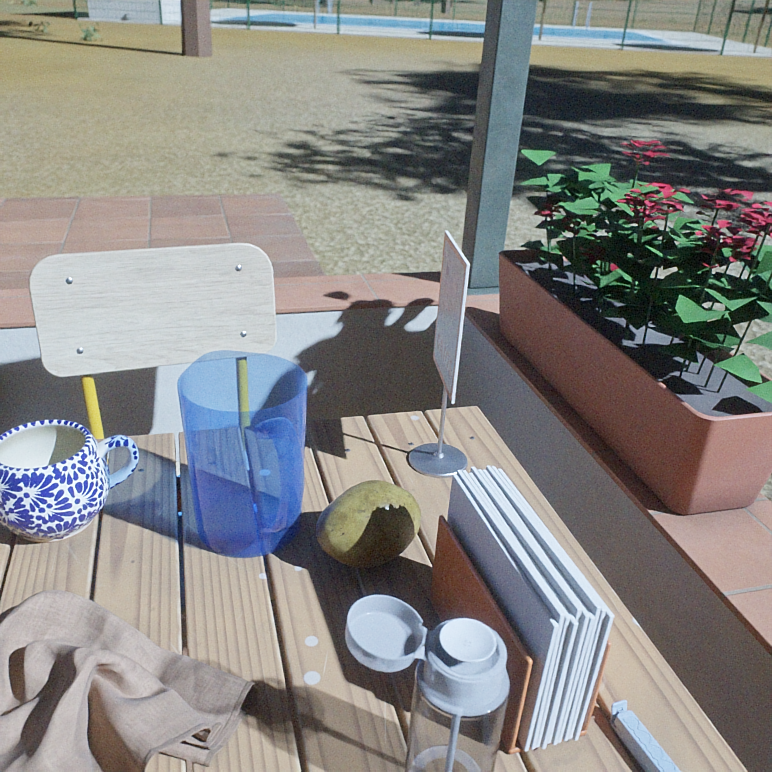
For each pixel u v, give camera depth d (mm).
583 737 513
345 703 529
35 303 1115
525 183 1237
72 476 636
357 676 550
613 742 510
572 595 457
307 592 624
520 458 1277
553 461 1159
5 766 449
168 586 623
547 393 1175
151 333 1188
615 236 1018
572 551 684
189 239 3820
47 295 1117
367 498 627
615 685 553
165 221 4080
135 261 1145
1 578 629
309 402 1558
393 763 490
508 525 518
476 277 1562
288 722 514
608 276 1073
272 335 1257
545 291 1154
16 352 1360
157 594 615
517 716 479
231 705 512
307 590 626
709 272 861
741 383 937
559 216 1285
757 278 856
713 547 860
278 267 3503
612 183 1095
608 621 450
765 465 886
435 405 1637
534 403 1208
